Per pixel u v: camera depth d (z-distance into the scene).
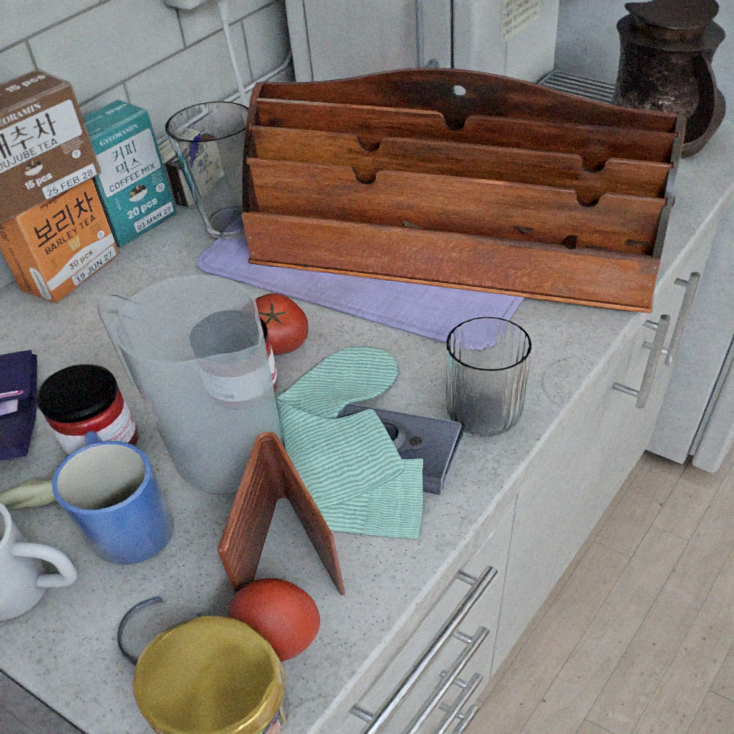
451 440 0.716
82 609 0.645
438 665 0.959
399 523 0.683
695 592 1.521
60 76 0.876
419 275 0.879
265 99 0.836
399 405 0.776
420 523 0.683
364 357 0.817
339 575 0.617
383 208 0.854
